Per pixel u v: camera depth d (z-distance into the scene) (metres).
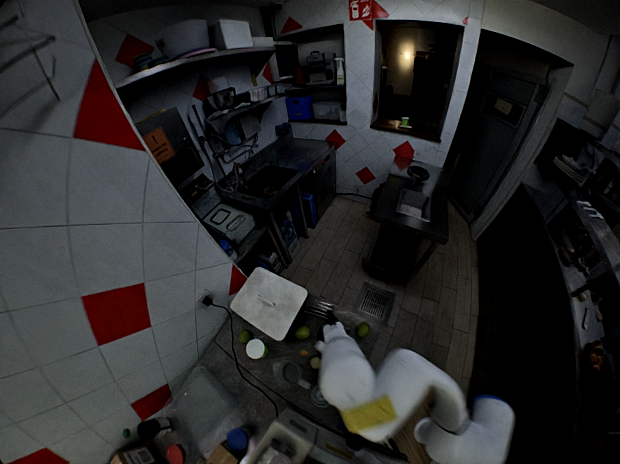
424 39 1.993
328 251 2.023
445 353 1.148
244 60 1.158
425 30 1.847
